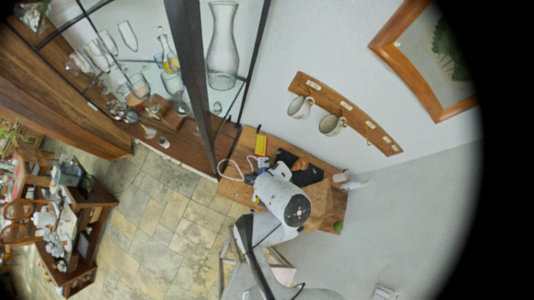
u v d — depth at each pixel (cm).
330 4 10.2
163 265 99.1
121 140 119.9
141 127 69.5
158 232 113.7
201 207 126.8
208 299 85.0
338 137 43.2
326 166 61.6
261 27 20.4
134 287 81.2
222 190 56.5
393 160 29.1
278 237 22.2
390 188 29.0
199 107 11.8
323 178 56.9
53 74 31.7
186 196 130.5
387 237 20.8
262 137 64.8
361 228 36.5
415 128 14.0
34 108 25.1
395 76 11.6
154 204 124.9
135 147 148.6
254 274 16.5
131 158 142.9
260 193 30.2
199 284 93.0
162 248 107.1
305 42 21.2
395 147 23.6
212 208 126.9
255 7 18.3
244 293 40.9
